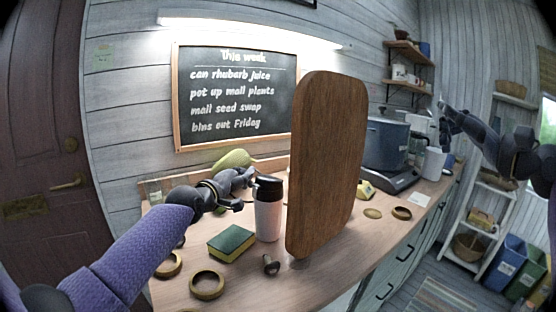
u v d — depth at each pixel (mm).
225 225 564
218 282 373
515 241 877
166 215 264
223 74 692
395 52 1256
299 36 762
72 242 537
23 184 364
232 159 664
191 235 508
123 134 568
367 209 655
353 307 579
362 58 1071
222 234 479
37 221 421
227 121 762
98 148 527
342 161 437
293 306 328
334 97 358
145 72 547
